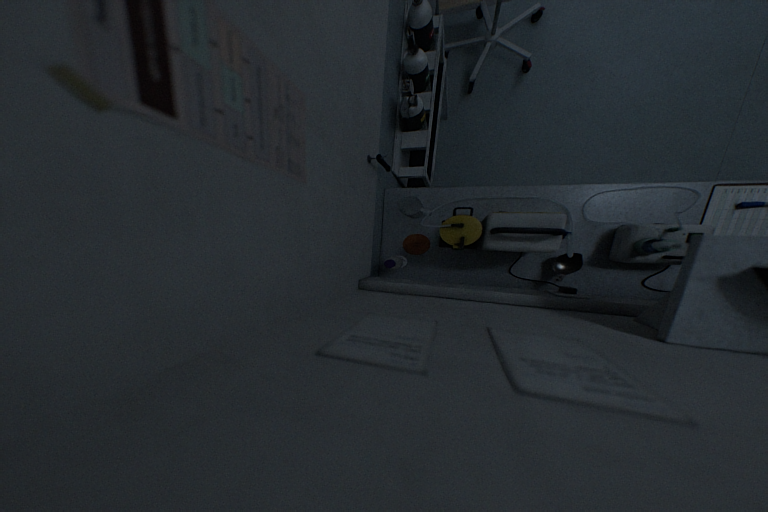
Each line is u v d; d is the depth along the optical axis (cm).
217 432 18.8
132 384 24.4
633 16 129.9
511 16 144.4
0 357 16.8
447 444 18.7
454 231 71.8
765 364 36.4
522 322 52.5
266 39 34.2
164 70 23.4
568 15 137.1
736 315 40.0
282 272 44.1
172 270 26.6
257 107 34.1
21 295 17.3
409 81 80.5
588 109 142.2
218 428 19.2
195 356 30.4
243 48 30.9
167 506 13.5
